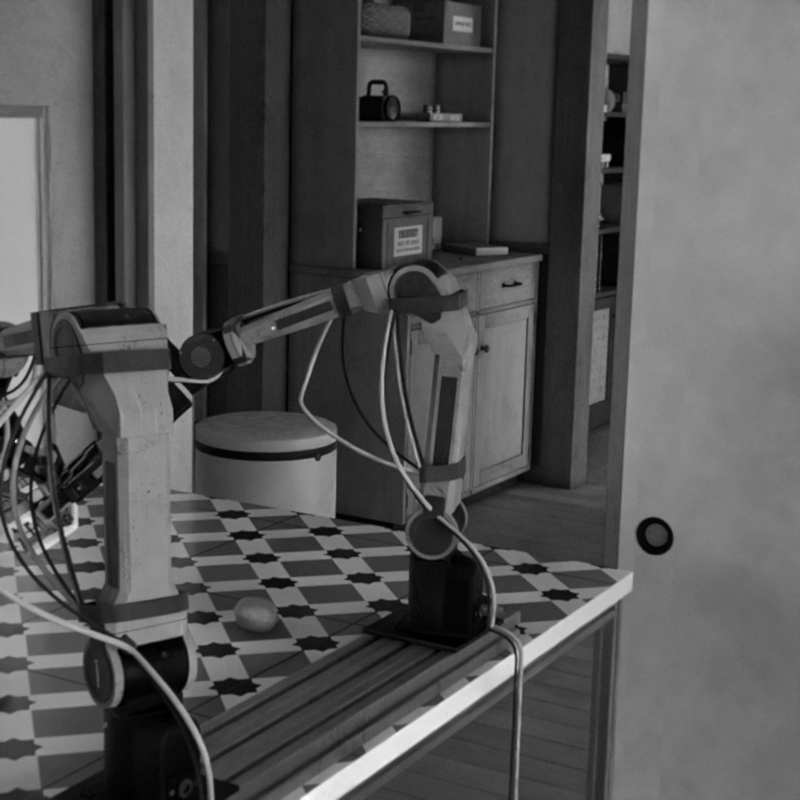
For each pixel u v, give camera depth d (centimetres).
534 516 565.7
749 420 243.6
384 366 173.3
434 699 175.1
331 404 533.4
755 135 236.4
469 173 603.8
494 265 560.4
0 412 162.5
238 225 523.4
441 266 181.8
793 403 239.6
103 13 297.4
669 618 255.6
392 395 520.4
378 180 576.9
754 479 244.6
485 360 568.0
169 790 133.6
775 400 241.0
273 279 526.7
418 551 181.2
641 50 243.3
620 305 251.5
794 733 247.6
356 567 224.2
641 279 249.2
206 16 515.5
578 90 580.1
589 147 584.2
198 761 136.2
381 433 524.9
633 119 245.7
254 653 188.2
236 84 515.2
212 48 519.4
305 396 538.4
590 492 603.4
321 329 530.9
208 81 522.2
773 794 250.9
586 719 378.4
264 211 517.6
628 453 254.9
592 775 229.7
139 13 294.8
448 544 180.2
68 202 299.1
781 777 249.8
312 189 524.2
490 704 188.8
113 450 131.2
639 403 252.6
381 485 528.0
